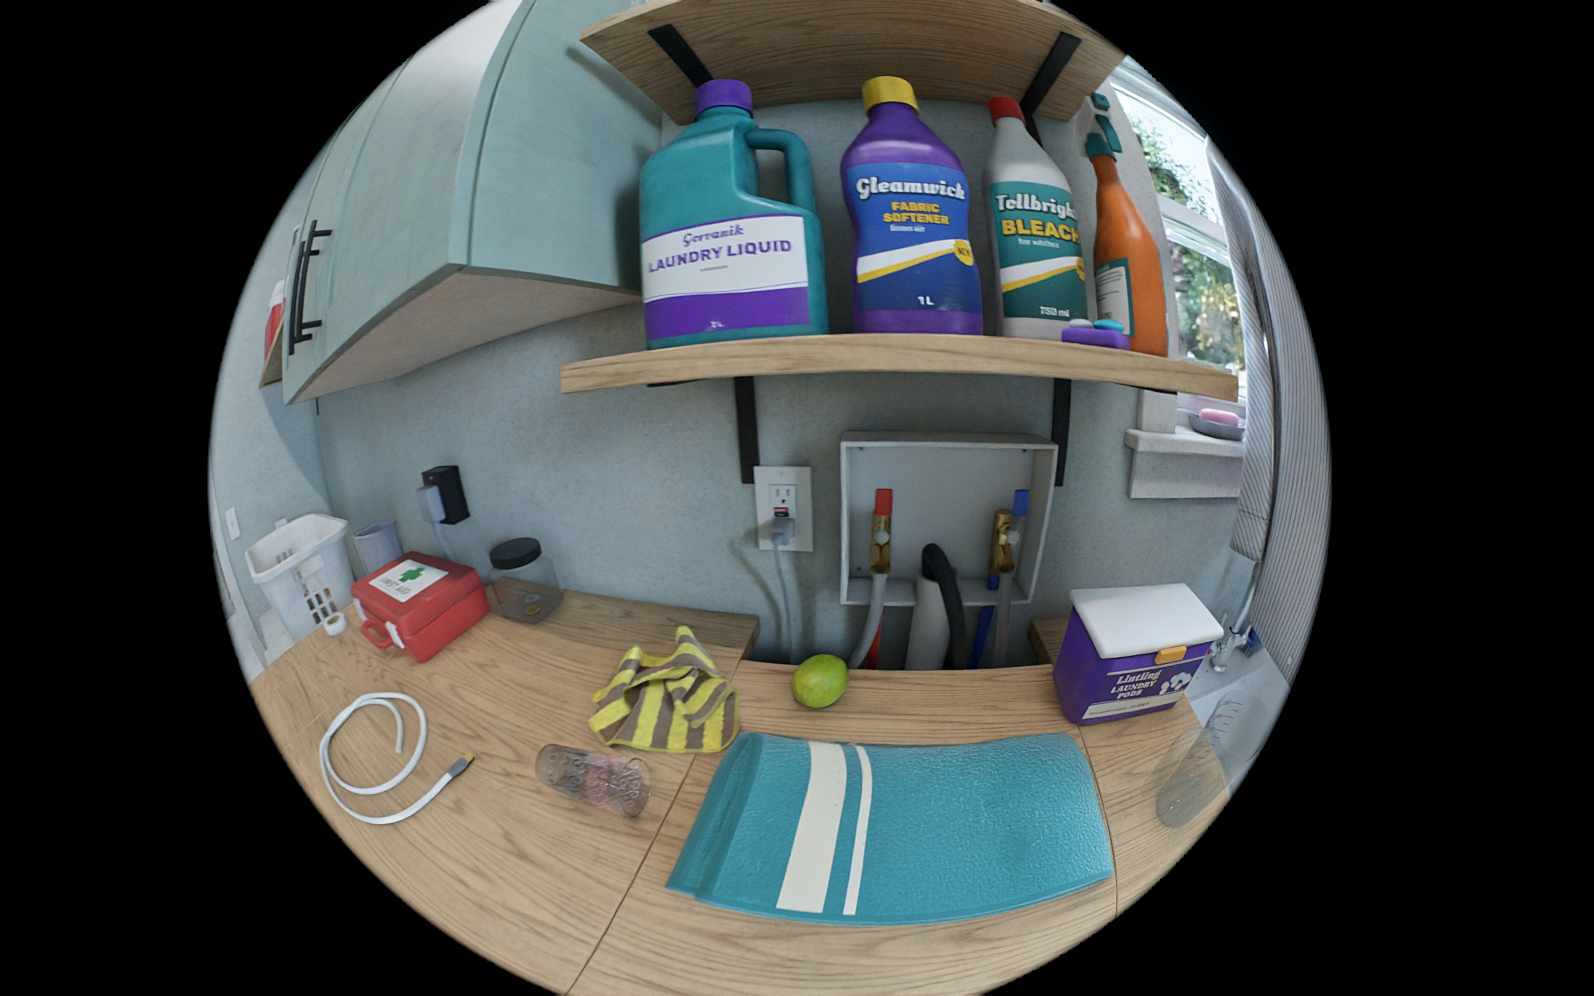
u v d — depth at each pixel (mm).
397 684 365
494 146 176
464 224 181
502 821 226
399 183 176
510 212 217
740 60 260
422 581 503
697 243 293
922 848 206
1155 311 206
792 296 298
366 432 748
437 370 607
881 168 253
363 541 526
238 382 400
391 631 400
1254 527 245
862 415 470
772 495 516
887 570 455
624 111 312
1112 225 215
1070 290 252
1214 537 375
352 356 296
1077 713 293
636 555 606
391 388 665
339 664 353
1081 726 293
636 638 536
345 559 633
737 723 383
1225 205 164
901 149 244
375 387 685
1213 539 377
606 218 334
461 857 165
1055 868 137
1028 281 265
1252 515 252
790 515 519
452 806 220
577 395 547
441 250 176
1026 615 494
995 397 426
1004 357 204
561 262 286
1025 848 171
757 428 503
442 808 212
